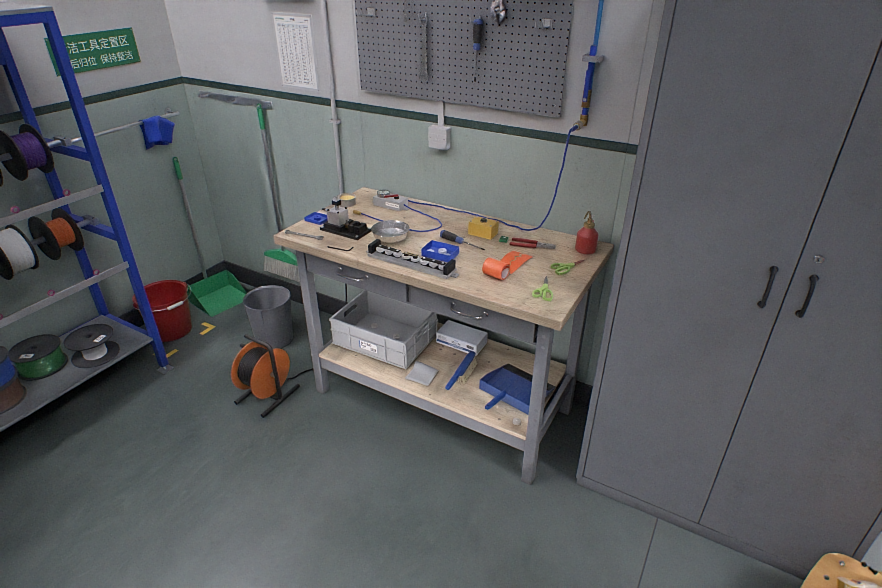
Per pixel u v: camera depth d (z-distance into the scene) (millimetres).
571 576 1919
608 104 1965
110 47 2643
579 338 2344
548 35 1937
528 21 1949
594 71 1938
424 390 2354
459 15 2062
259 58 2669
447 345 2606
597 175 2101
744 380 1677
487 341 2641
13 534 2060
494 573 1929
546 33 1937
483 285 1913
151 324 2691
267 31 2571
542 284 1917
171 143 3052
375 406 2622
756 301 1553
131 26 2705
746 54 1305
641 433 1960
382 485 2242
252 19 2583
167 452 2389
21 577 1920
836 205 1353
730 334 1634
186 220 3264
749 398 1695
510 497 2192
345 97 2521
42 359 2447
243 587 1889
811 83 1269
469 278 1953
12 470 2309
